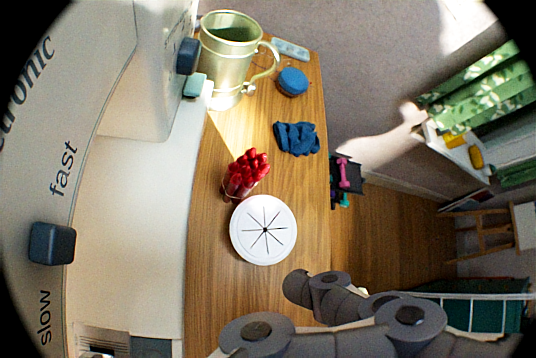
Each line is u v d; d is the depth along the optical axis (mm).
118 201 170
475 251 1735
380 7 332
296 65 428
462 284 1192
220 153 312
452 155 775
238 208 269
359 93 643
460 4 254
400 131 832
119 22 54
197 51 140
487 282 1065
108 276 151
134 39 72
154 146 196
